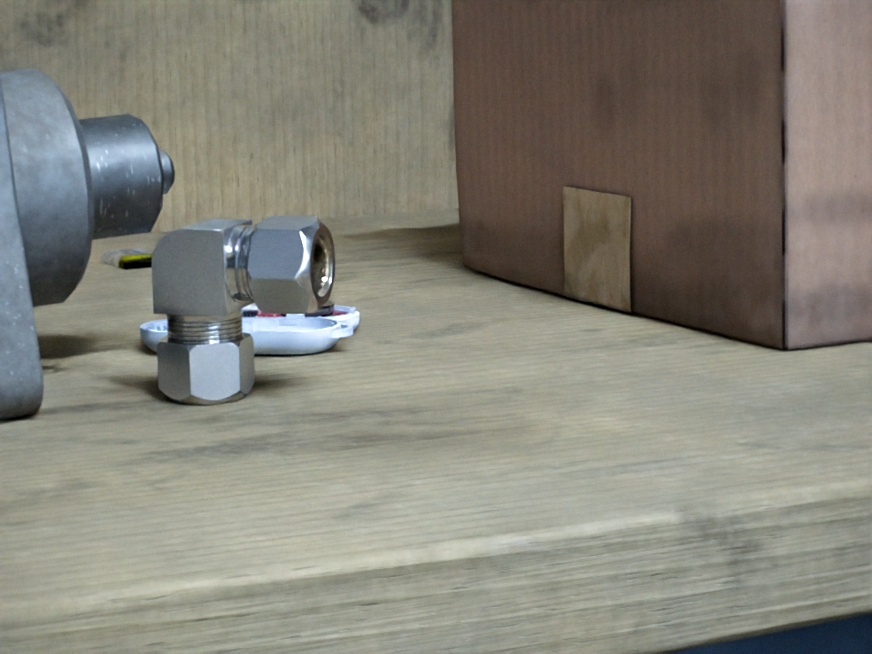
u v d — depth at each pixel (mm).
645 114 834
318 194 1186
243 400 716
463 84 958
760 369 746
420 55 1199
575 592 556
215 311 701
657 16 820
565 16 878
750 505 575
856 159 776
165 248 702
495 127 937
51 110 726
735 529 573
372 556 532
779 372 740
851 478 593
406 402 707
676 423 666
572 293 892
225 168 1162
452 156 1216
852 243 780
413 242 1080
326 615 527
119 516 572
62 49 1115
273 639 523
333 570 527
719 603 575
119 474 618
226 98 1156
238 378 709
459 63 959
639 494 583
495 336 820
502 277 946
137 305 911
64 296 749
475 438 653
